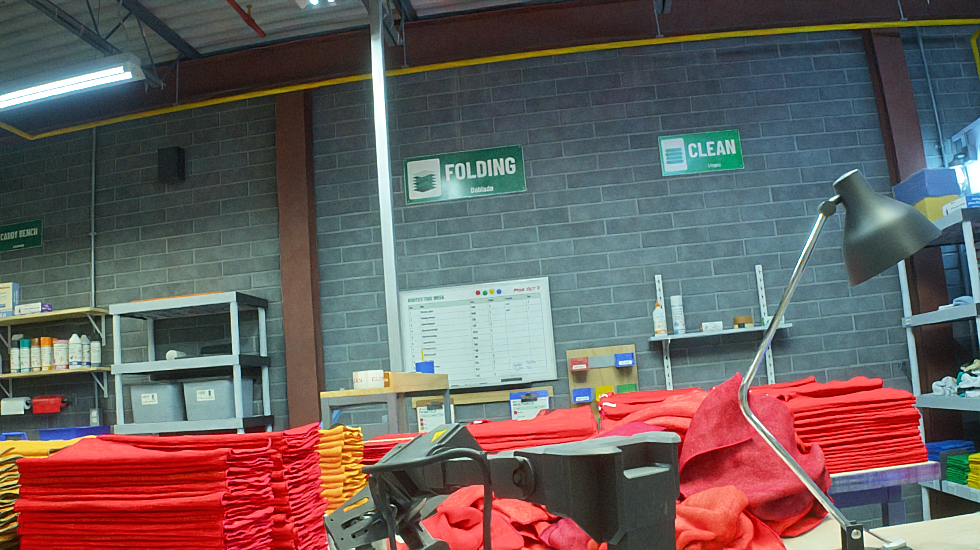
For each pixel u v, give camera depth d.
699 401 1.380
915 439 1.856
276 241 4.823
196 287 4.857
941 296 4.143
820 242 4.412
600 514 0.464
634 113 4.632
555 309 4.565
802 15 4.461
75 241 5.013
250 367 4.753
